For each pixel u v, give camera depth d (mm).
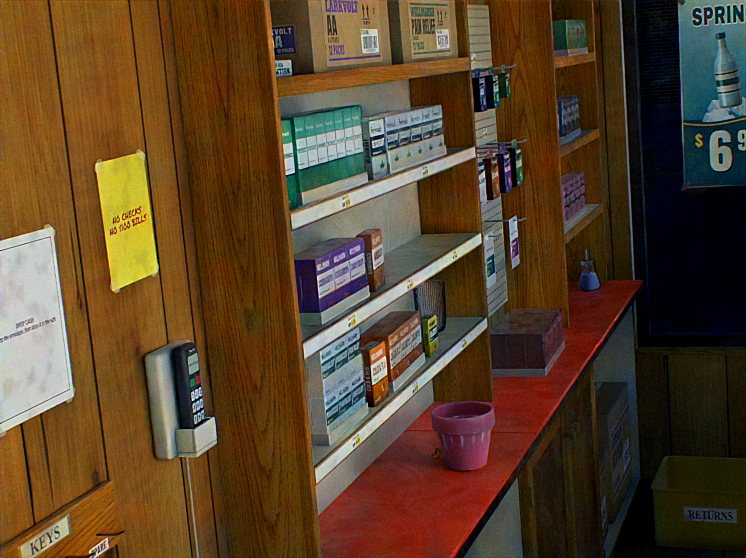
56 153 1754
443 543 2394
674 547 4541
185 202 2104
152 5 2014
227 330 2143
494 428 3088
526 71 3982
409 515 2554
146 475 1966
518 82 3997
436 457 2888
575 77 4710
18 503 1656
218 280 2131
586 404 3779
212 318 2148
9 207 1651
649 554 4498
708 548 4494
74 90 1799
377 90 2991
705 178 4751
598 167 4745
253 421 2160
